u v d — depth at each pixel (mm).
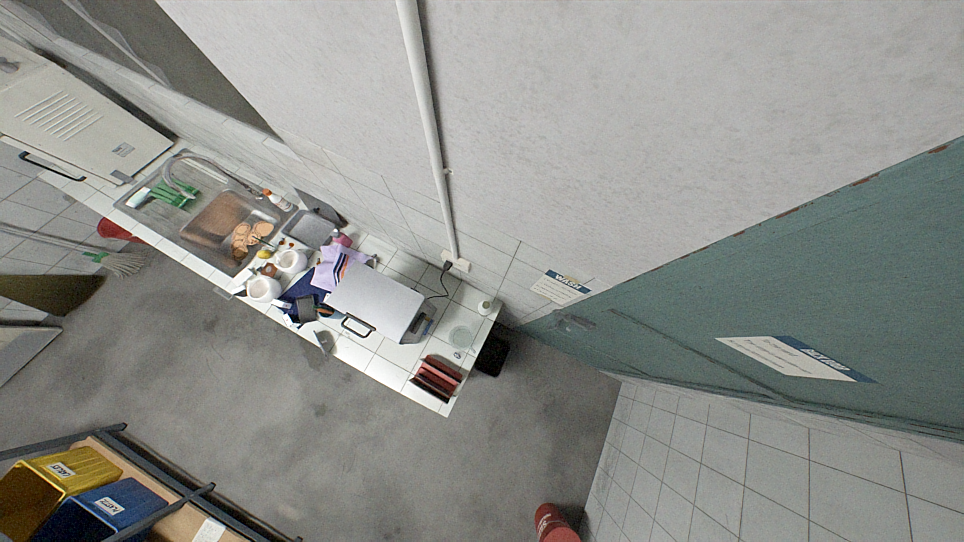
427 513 1462
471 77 238
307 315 977
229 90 574
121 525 991
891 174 148
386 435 1582
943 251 183
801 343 394
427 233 757
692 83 164
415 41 211
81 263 1564
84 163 947
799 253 242
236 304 1720
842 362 386
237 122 707
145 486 1184
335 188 770
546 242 481
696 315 484
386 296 797
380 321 769
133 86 770
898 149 139
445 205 494
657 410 1432
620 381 1904
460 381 966
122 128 1003
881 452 601
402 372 991
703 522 917
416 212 640
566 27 168
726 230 259
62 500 980
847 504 613
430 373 969
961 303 210
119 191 1076
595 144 245
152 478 1210
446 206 499
